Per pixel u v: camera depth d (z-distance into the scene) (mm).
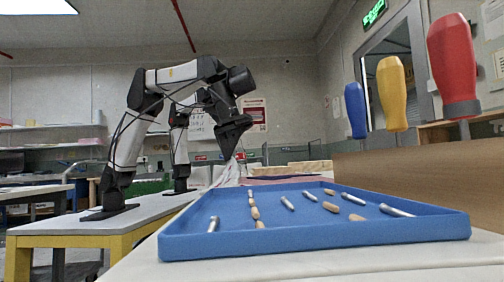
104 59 3475
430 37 215
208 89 552
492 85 1192
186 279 117
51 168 3300
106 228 504
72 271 1520
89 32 3120
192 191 1125
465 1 1314
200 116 3435
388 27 1944
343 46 2748
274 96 3518
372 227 143
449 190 188
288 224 192
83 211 742
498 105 1179
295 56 3571
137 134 654
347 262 124
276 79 3544
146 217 587
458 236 144
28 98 3380
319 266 122
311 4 2819
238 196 373
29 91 3390
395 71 278
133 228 529
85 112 3391
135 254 156
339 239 141
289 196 340
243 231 140
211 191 396
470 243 141
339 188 337
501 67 1150
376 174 286
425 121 1613
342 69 2783
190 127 3415
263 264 128
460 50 198
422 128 1435
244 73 528
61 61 3448
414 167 223
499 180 153
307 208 249
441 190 195
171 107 1088
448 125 1359
